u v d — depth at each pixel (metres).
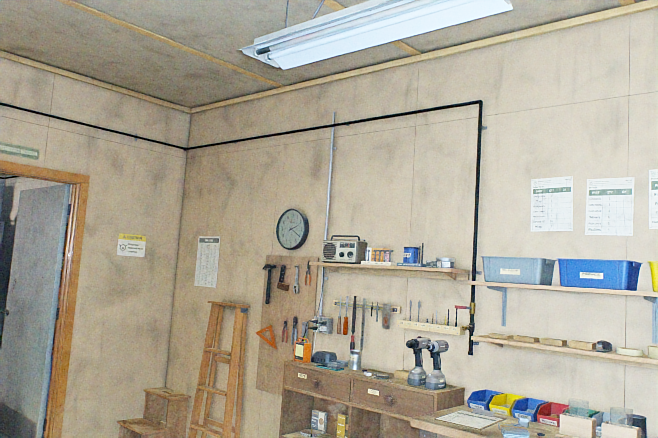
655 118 2.733
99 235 4.629
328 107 4.153
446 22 2.317
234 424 4.403
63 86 4.437
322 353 3.700
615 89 2.868
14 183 7.891
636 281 2.620
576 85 2.998
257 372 4.287
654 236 2.676
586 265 2.631
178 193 5.183
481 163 3.302
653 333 2.628
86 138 4.564
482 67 3.372
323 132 4.156
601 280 2.586
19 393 4.694
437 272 3.382
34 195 4.991
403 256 3.471
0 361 5.071
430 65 3.615
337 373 3.434
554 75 3.082
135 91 4.879
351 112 4.002
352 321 3.729
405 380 3.296
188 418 4.780
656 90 2.745
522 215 3.105
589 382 2.785
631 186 2.765
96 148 4.624
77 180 4.492
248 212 4.594
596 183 2.872
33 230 4.910
